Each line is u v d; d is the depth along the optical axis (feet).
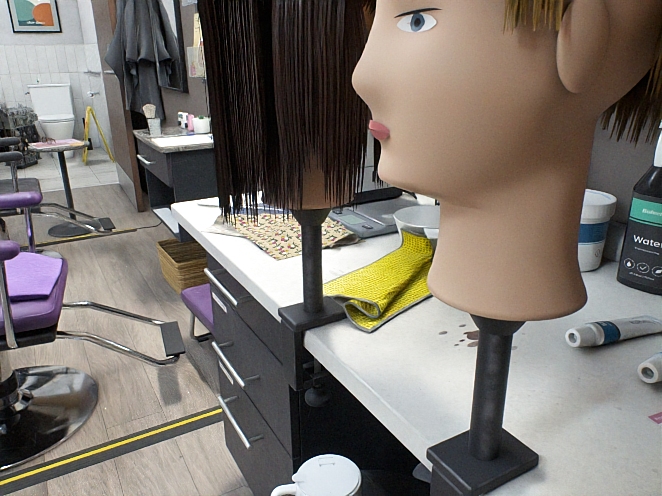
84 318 8.038
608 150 2.888
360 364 1.991
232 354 4.146
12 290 5.116
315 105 1.742
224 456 5.268
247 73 1.713
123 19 11.074
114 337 7.492
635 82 1.055
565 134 1.042
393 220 3.427
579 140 1.077
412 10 0.979
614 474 1.465
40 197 6.112
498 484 1.420
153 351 7.128
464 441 1.534
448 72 0.950
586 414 1.704
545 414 1.707
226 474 5.044
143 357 5.709
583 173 1.122
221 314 4.213
